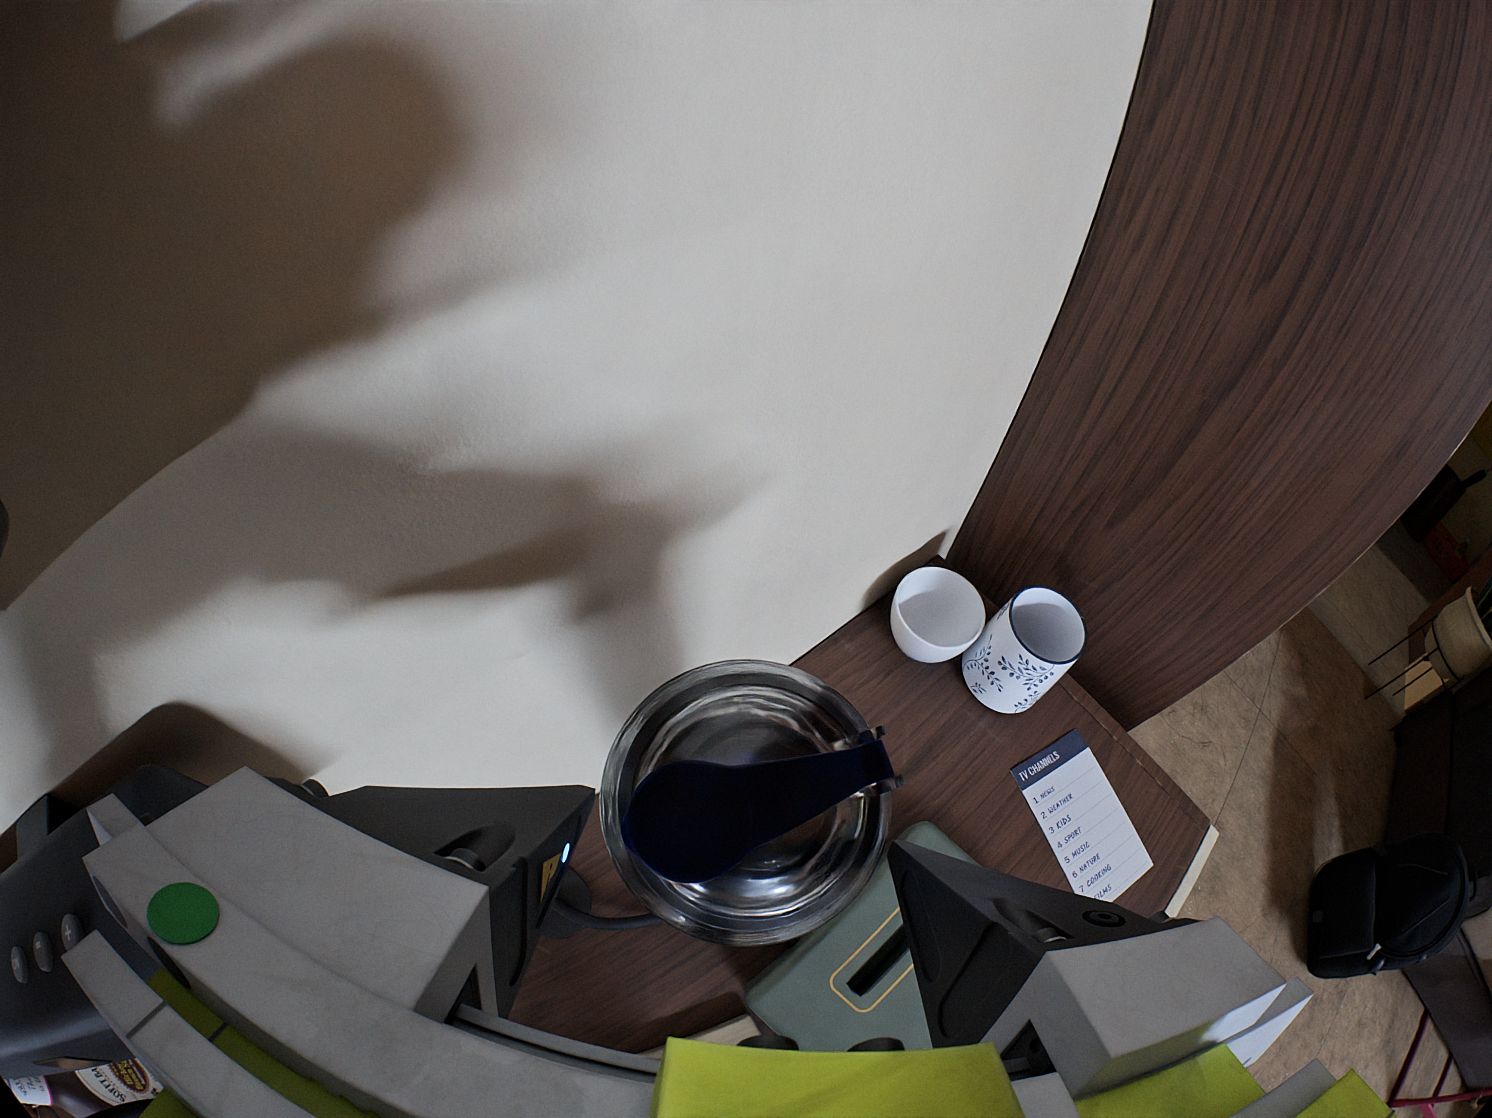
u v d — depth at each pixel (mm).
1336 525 213
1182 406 291
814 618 424
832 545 345
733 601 305
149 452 66
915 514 418
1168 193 225
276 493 98
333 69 52
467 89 72
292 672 130
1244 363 237
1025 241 245
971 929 69
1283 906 609
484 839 66
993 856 352
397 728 183
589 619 225
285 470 97
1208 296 238
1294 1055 341
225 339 70
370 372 100
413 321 100
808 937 289
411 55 60
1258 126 150
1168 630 372
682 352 161
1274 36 104
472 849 63
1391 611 1120
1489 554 639
